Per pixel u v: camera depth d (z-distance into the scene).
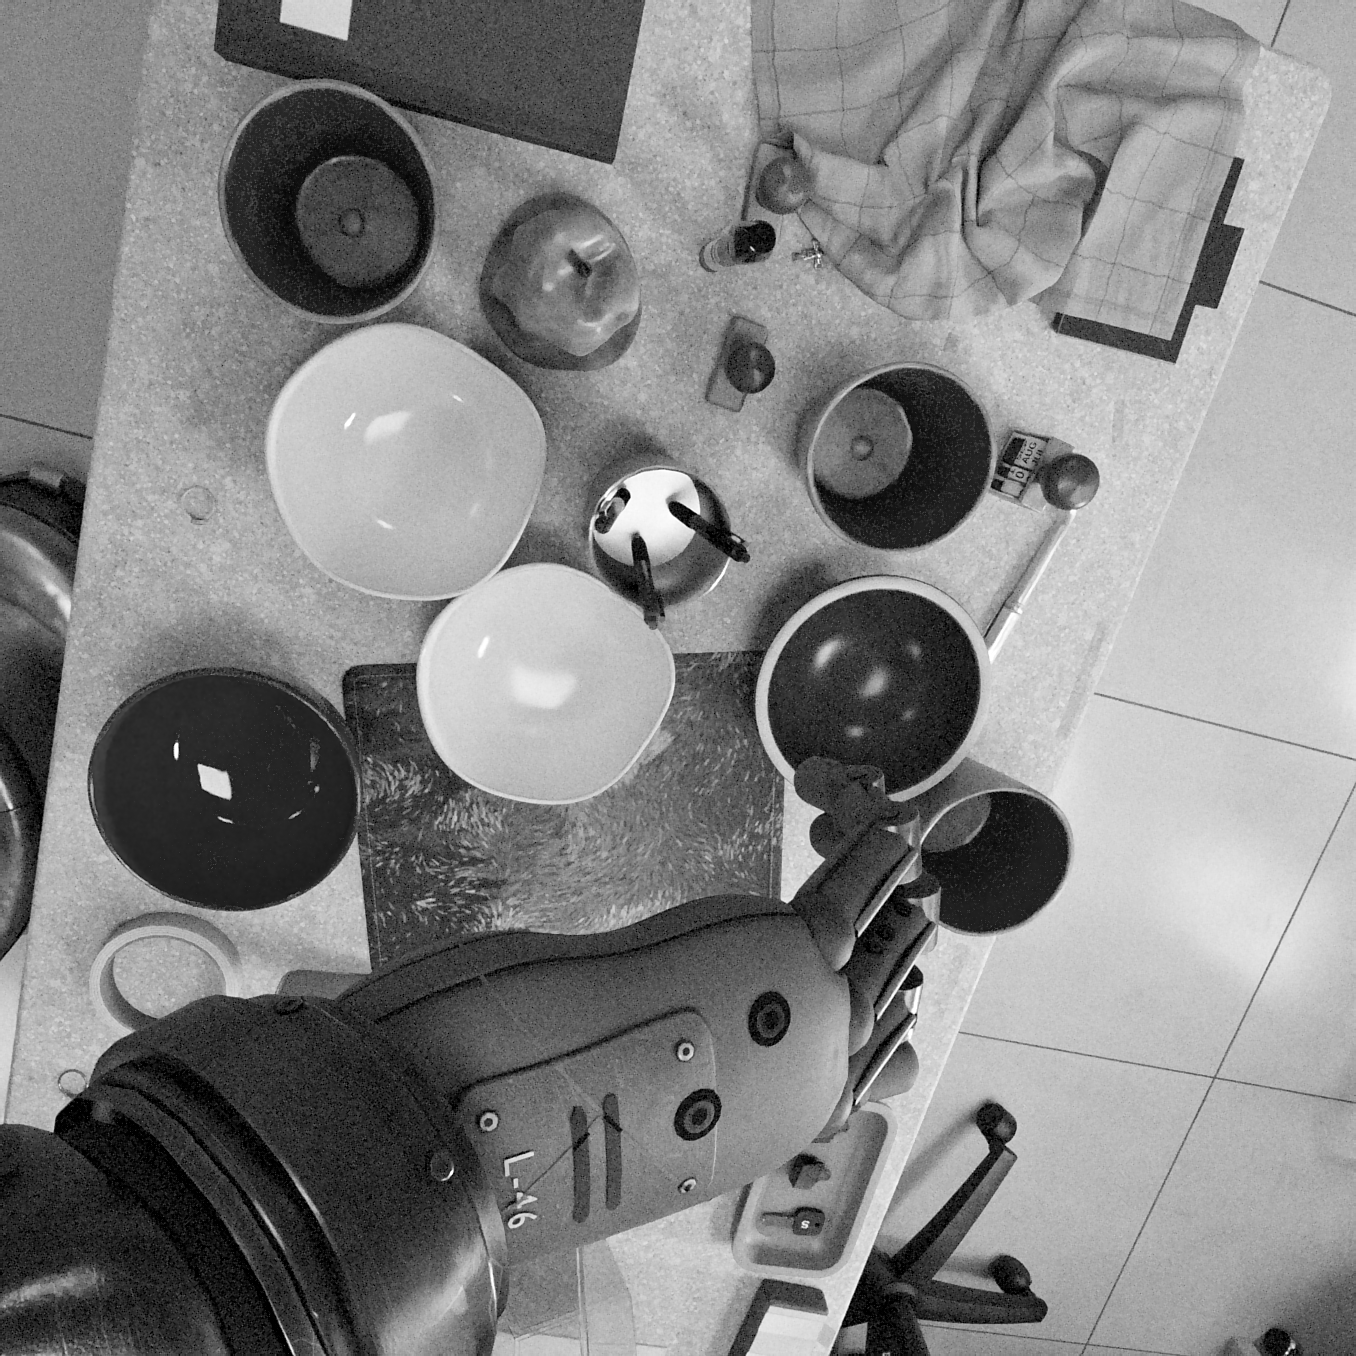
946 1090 1.845
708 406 0.682
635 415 0.678
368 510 0.657
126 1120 0.134
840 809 0.234
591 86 0.599
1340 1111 1.973
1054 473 0.621
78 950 0.740
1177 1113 1.925
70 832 0.714
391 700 0.713
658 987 0.165
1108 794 1.708
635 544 0.674
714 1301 0.906
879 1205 0.897
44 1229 0.106
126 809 0.647
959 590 0.741
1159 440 0.727
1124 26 0.632
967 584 0.741
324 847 0.672
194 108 0.598
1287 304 1.505
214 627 0.685
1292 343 1.523
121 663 0.685
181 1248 0.111
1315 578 1.639
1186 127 0.652
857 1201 0.873
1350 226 1.483
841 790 0.239
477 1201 0.137
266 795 0.702
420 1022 0.151
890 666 0.739
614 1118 0.158
